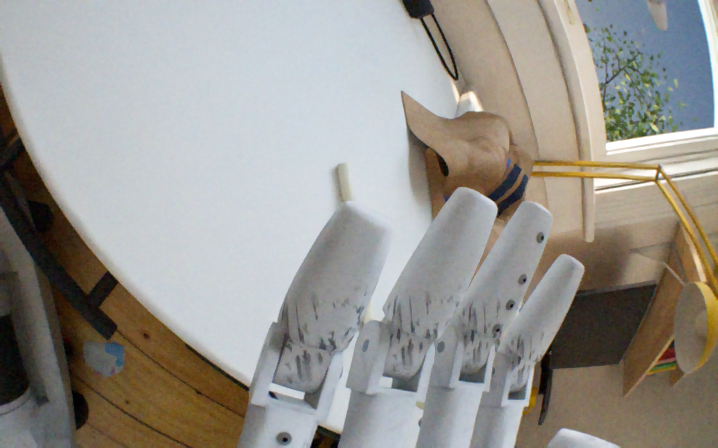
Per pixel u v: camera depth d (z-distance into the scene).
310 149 0.134
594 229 0.572
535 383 1.079
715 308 0.113
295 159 0.126
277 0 0.124
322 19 0.154
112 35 0.058
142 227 0.071
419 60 0.288
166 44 0.077
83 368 0.424
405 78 0.242
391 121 0.204
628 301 0.441
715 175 0.228
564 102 0.420
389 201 0.185
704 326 0.136
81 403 0.327
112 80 0.062
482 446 0.052
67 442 0.164
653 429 0.429
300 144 0.129
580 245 0.625
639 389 0.641
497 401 0.057
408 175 0.213
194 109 0.088
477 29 0.425
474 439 0.056
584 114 0.388
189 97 0.086
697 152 0.287
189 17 0.084
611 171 0.489
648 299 0.401
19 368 0.134
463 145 0.221
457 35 0.453
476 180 0.273
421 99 0.265
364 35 0.195
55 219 0.433
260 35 0.114
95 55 0.055
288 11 0.130
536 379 1.092
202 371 0.709
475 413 0.052
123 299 0.569
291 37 0.131
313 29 0.146
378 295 0.162
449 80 0.384
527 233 0.054
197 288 0.084
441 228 0.050
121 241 0.065
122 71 0.064
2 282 0.147
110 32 0.057
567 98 0.411
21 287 0.201
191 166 0.087
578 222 0.571
